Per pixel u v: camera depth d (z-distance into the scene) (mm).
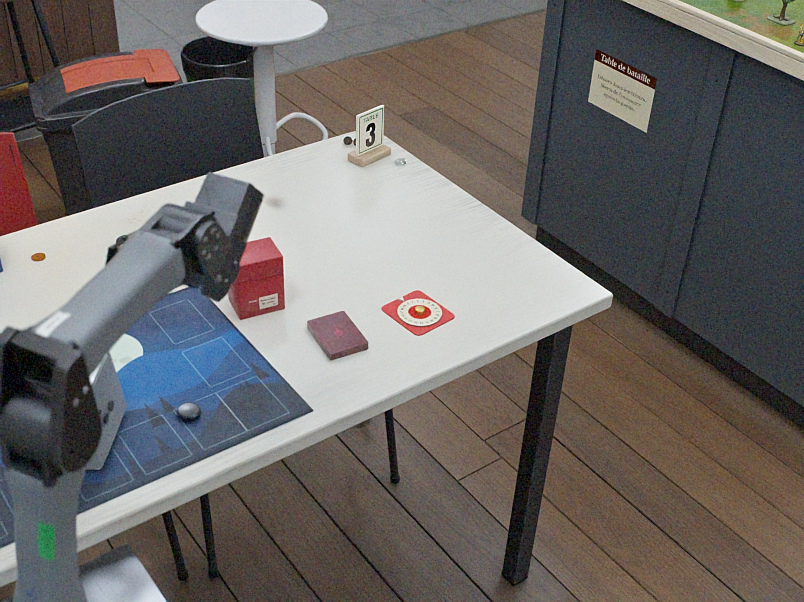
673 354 2721
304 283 1652
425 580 2094
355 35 4403
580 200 2850
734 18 2258
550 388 1772
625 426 2487
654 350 2731
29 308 1571
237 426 1378
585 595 2077
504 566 2091
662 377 2643
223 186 1145
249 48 3570
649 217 2651
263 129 3121
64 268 1660
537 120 2876
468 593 2071
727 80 2294
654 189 2604
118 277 993
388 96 3925
